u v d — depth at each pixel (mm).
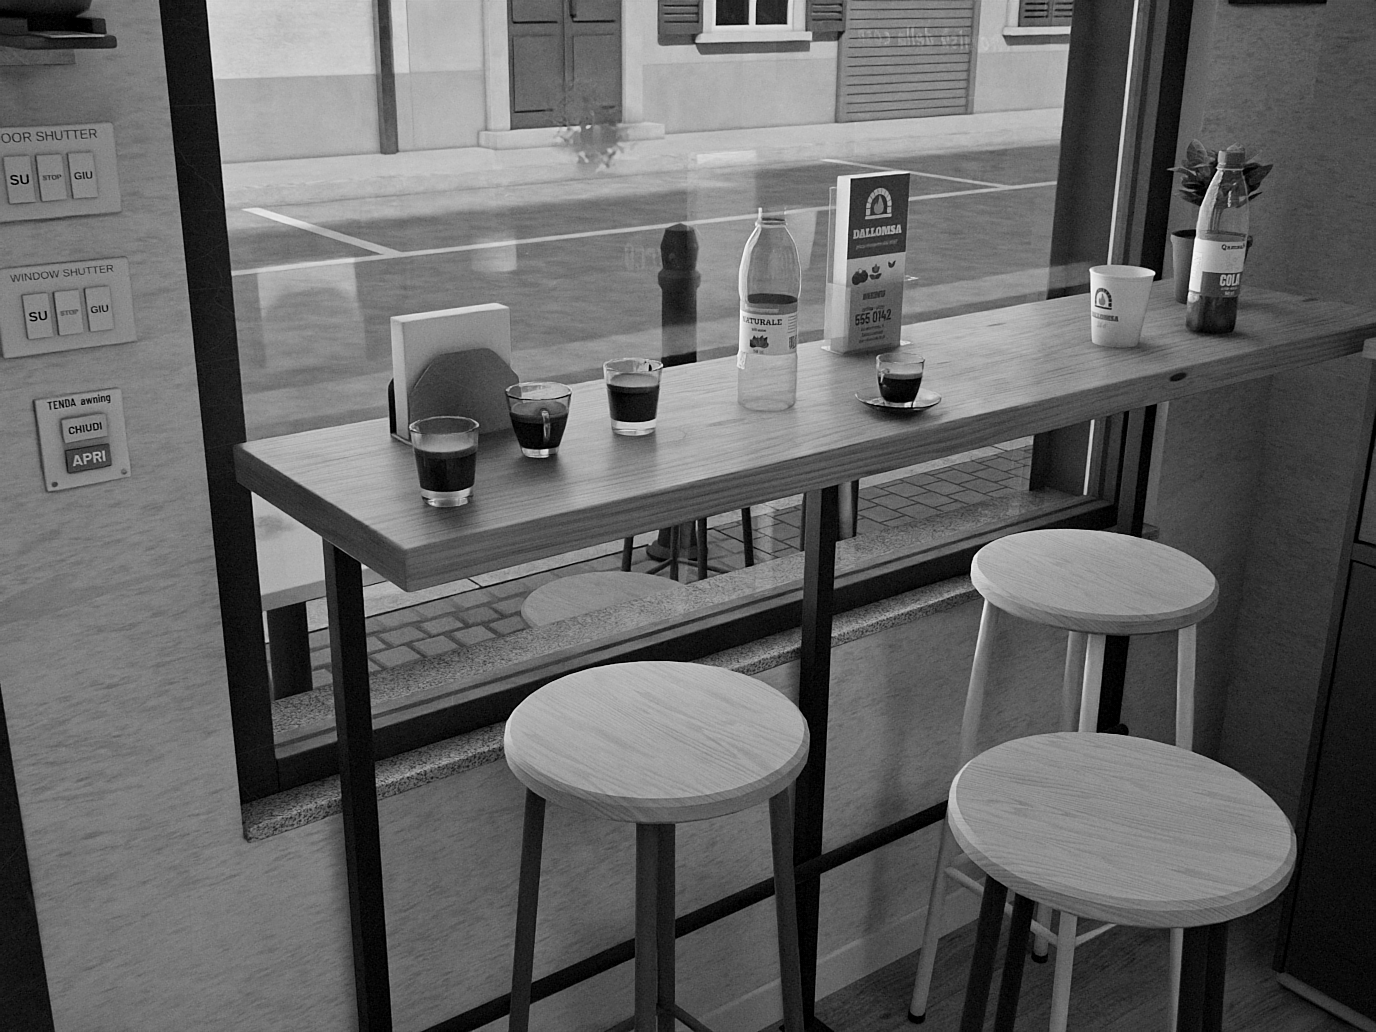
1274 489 2729
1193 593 1963
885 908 2417
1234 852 1386
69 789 1524
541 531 1320
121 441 1449
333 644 1626
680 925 2018
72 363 1411
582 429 1568
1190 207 2407
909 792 2373
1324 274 2573
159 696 1556
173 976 1656
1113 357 1888
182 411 1488
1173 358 1886
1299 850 2285
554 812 1931
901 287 1919
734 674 1722
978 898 2557
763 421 1603
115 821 1564
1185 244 2156
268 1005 1743
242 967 1708
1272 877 1351
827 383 1753
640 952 1531
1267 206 2532
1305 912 2301
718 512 1442
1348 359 2569
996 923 1437
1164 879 1343
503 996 1871
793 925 1674
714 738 1579
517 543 1308
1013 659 2444
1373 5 2417
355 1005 1820
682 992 2175
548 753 1545
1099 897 1320
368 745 1666
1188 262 2165
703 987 2200
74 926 1569
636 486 1398
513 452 1491
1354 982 2258
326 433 1544
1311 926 2297
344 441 1519
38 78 1327
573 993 2041
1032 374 1803
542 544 1325
